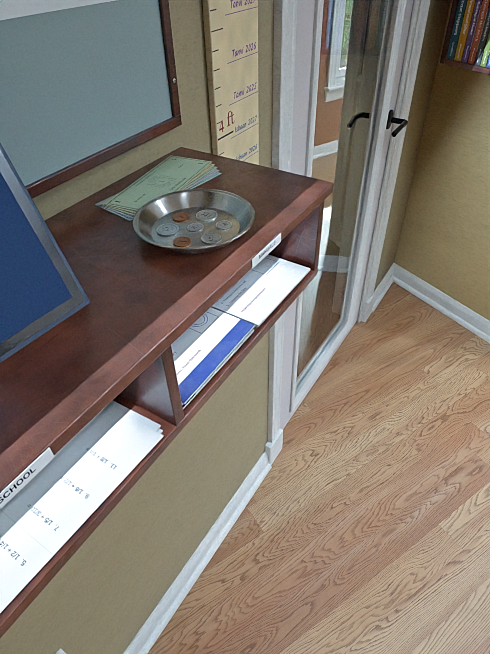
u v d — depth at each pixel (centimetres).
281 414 168.2
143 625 122.0
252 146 83.5
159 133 62.1
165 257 46.7
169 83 60.8
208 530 140.4
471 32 144.9
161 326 39.0
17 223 36.5
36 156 48.4
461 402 186.2
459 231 203.9
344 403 187.1
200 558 139.0
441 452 169.3
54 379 34.8
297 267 65.7
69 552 38.2
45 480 42.5
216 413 114.6
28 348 37.3
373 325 221.4
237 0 66.0
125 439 45.7
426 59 165.5
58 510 40.3
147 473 95.1
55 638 86.5
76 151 52.5
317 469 165.4
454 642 124.6
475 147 182.0
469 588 134.8
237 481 147.7
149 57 56.6
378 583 136.6
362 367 201.5
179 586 131.9
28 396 33.6
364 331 218.4
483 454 168.2
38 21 43.4
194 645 125.7
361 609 131.5
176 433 47.4
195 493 121.1
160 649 125.0
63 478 42.6
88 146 53.7
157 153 65.1
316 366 188.1
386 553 143.1
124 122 57.0
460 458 167.3
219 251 47.3
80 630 93.7
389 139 164.4
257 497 157.9
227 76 70.3
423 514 152.1
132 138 58.4
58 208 54.2
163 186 58.0
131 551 101.2
